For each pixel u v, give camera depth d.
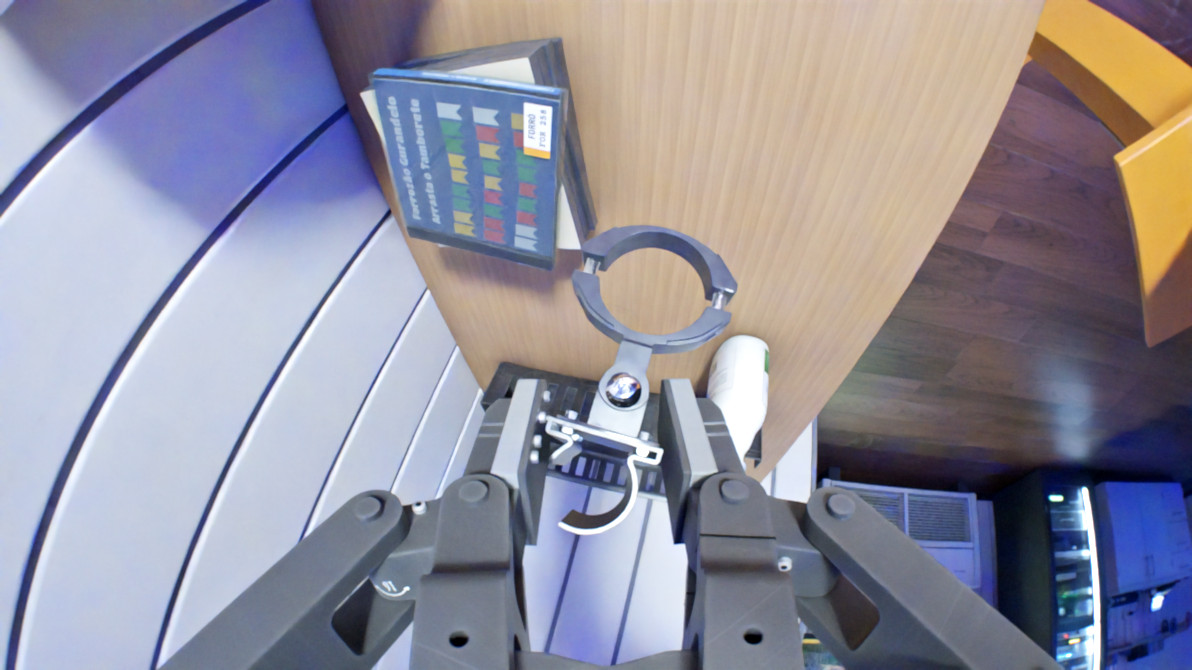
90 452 0.134
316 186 0.298
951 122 0.210
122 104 0.127
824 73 0.216
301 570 0.054
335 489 0.368
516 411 0.099
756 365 0.398
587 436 0.116
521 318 0.484
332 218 0.324
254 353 0.264
